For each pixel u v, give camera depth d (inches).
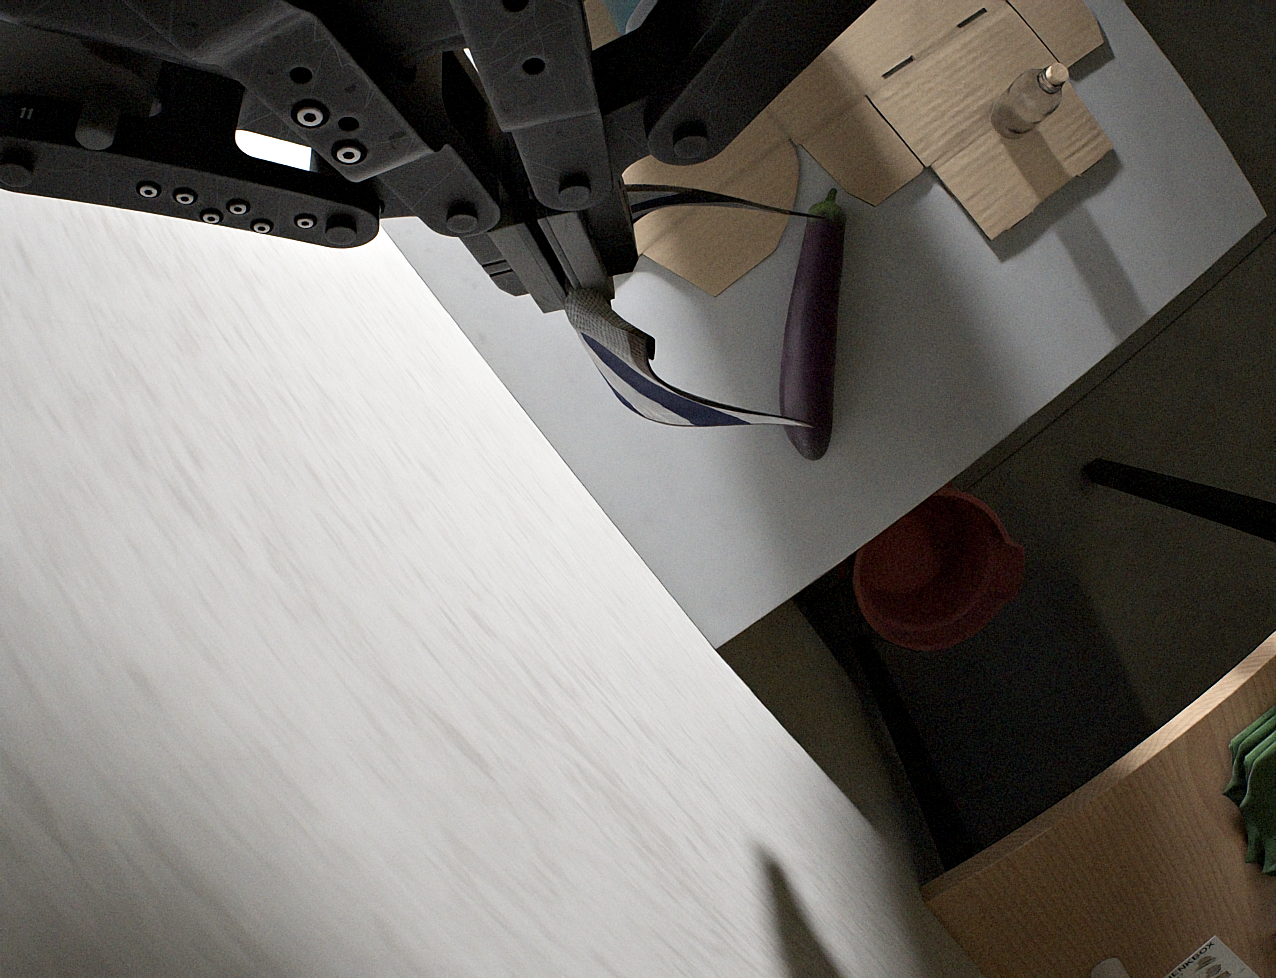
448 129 3.00
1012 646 52.96
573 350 21.70
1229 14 38.55
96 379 6.85
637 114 3.25
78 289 7.25
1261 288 43.58
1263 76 39.26
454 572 12.00
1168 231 18.11
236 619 6.93
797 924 13.75
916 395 20.54
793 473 21.56
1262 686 20.51
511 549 14.71
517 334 21.83
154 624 5.86
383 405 13.69
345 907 5.67
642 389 9.16
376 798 7.05
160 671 5.60
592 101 2.64
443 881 6.99
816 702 32.24
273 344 11.21
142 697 5.24
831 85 18.78
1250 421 46.03
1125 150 17.79
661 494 22.27
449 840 7.55
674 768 14.27
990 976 24.69
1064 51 17.30
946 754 55.66
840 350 20.60
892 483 21.19
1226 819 21.77
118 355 7.42
